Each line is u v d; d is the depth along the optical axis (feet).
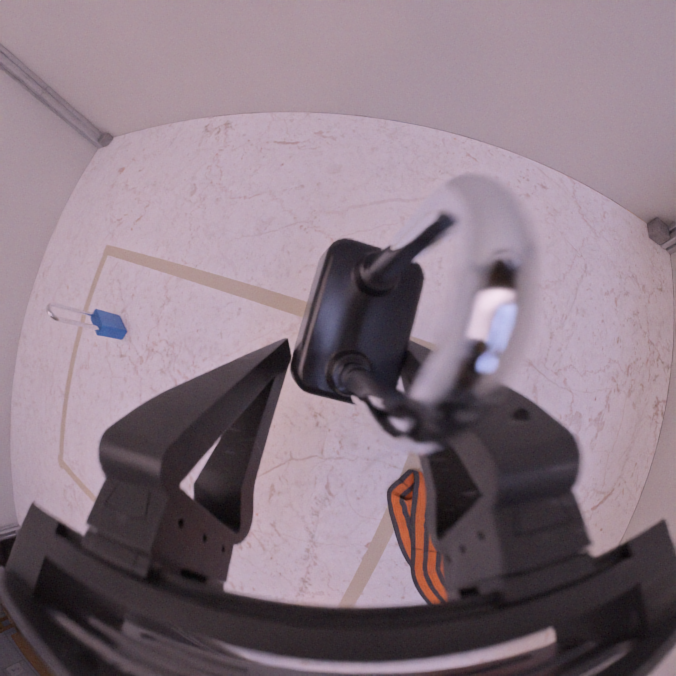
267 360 0.303
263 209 1.044
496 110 0.752
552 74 0.476
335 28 0.601
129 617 0.817
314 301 0.297
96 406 1.073
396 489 0.830
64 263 1.285
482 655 0.645
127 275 1.132
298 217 1.013
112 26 0.444
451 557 0.176
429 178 0.956
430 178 0.955
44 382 1.191
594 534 0.667
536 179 0.888
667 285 0.723
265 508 0.889
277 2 0.494
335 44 0.677
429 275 0.909
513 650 0.619
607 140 0.573
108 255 1.186
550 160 0.846
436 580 0.747
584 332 0.793
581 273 0.818
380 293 0.289
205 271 1.047
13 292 1.195
